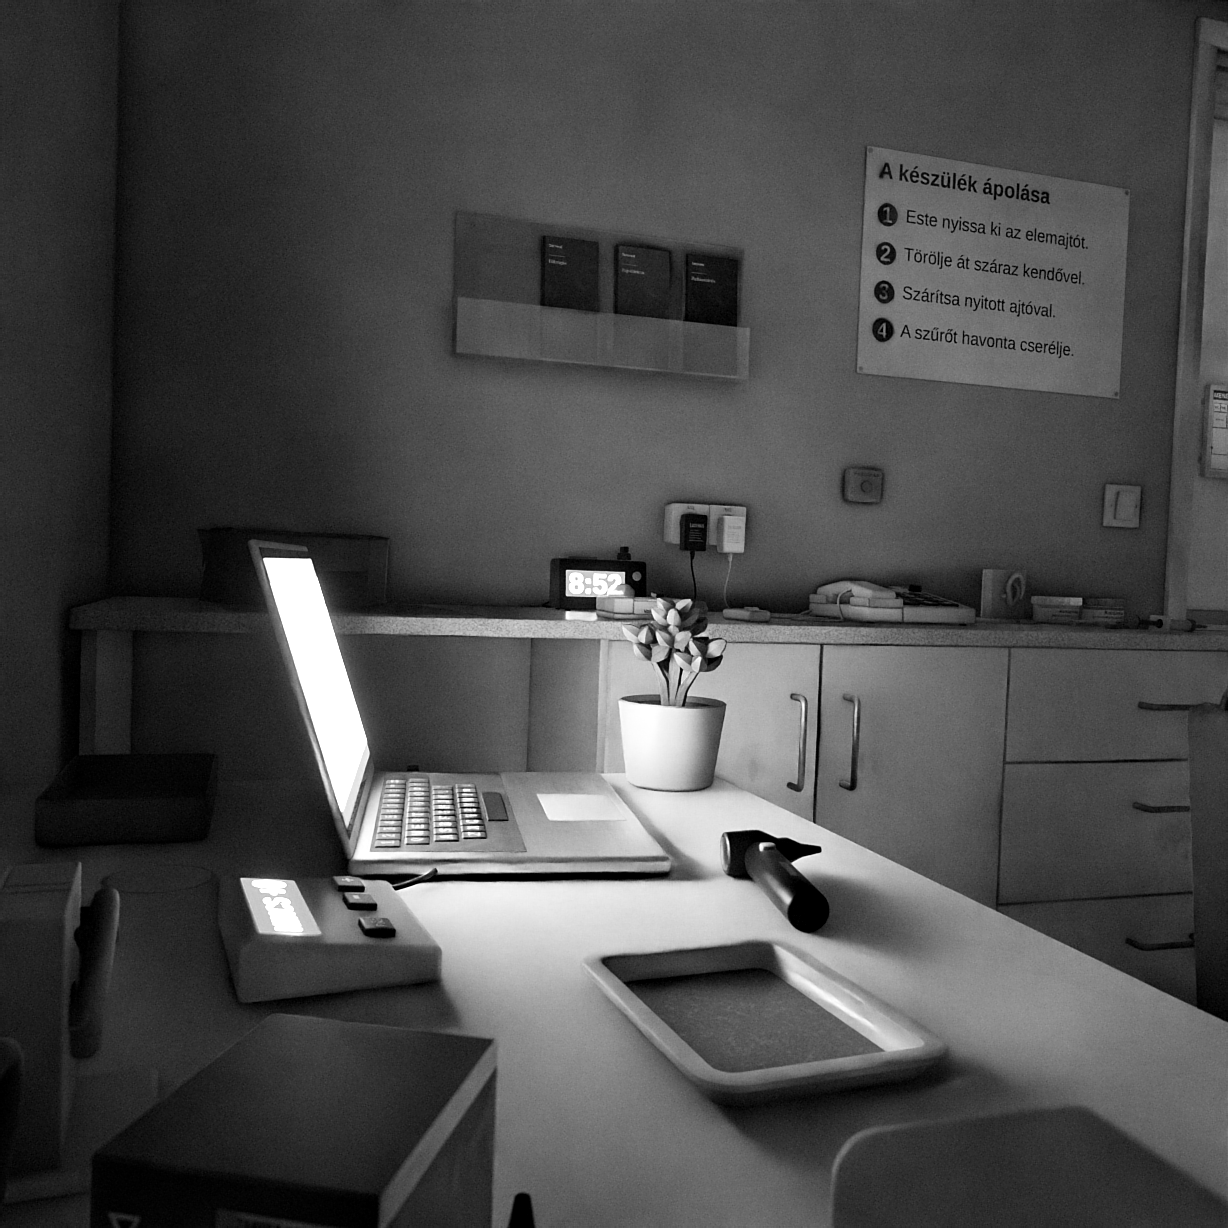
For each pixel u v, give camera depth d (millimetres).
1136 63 2279
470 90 1885
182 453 1777
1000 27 2181
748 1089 450
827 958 647
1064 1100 479
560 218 1940
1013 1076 501
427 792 986
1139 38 2278
